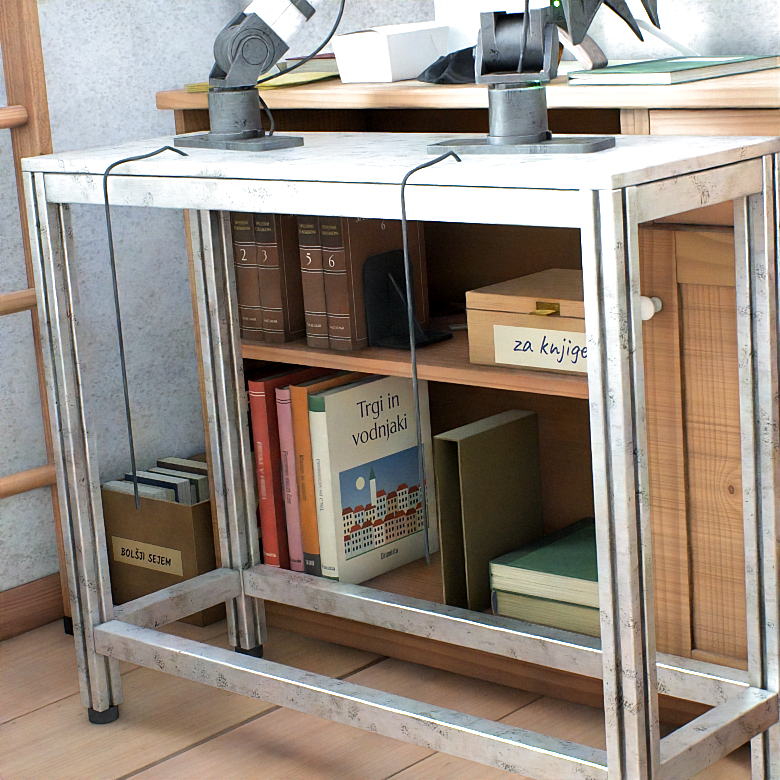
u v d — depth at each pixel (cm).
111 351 304.8
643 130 222.8
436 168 197.7
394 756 240.0
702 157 193.9
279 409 275.6
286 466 277.1
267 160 218.2
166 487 299.3
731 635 227.7
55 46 291.2
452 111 290.3
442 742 214.1
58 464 250.7
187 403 317.8
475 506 259.9
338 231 262.8
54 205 242.4
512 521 266.2
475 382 248.5
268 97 258.6
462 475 257.2
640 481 191.2
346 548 275.9
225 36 235.1
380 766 237.4
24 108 273.9
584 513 289.4
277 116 288.0
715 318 220.0
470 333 251.2
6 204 287.2
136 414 309.8
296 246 274.7
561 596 252.2
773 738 217.1
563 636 237.6
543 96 206.4
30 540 296.4
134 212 305.6
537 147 204.1
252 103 235.4
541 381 241.1
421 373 254.4
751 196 205.2
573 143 202.7
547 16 207.3
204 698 263.7
